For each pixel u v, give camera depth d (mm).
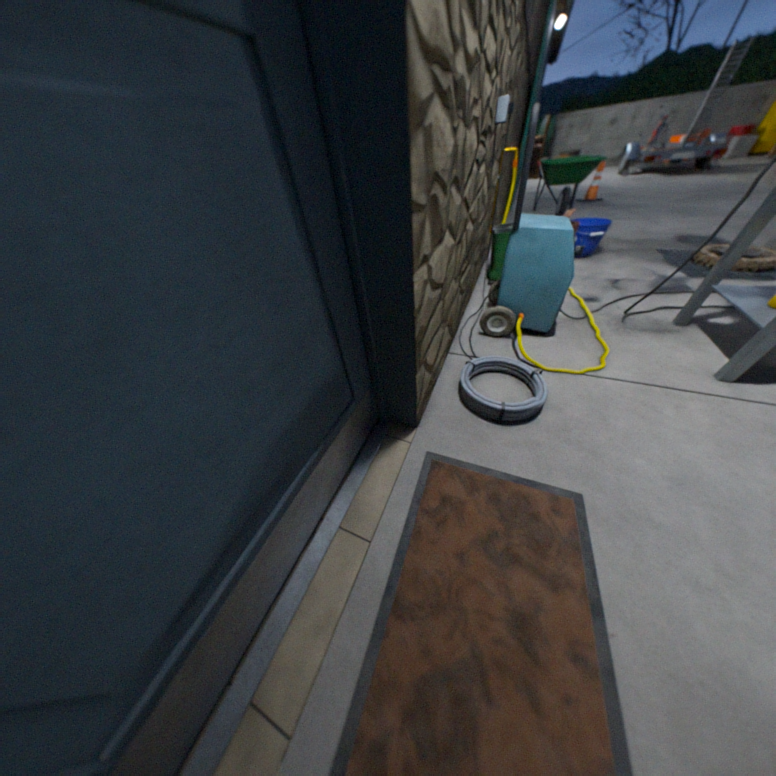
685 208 2917
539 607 535
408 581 590
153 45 238
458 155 686
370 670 493
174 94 259
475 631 518
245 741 447
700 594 530
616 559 587
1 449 202
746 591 527
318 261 491
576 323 1343
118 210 235
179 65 258
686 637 488
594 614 521
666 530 620
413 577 594
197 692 426
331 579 610
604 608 528
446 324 1045
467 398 957
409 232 493
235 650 492
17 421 206
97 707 305
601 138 6993
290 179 406
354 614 559
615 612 522
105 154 221
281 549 564
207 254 311
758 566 554
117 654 308
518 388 1027
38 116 188
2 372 195
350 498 750
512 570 586
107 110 217
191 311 308
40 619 241
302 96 384
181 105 261
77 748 295
